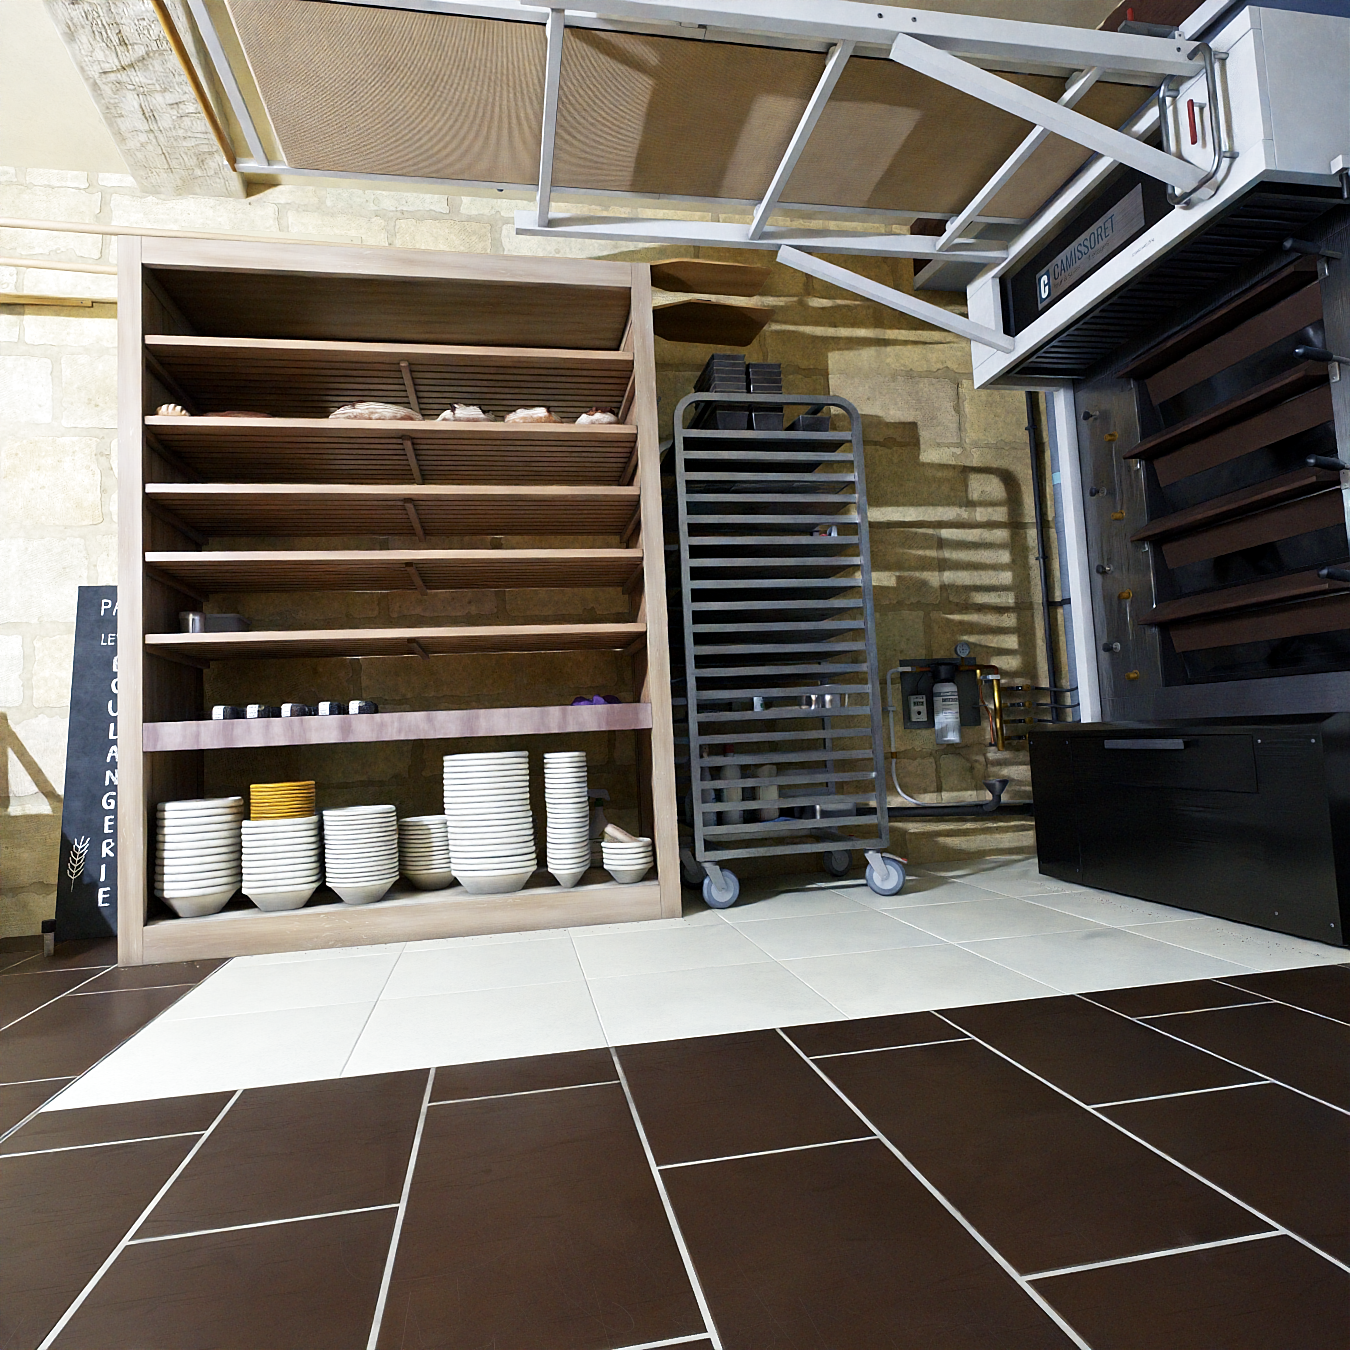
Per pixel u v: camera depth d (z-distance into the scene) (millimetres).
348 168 2381
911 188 2591
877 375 3552
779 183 2442
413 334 3111
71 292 3017
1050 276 2782
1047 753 2870
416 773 3097
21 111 2764
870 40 1944
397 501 2666
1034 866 3210
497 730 2546
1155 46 2042
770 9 1867
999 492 3605
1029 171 2538
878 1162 1078
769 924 2452
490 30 1946
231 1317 839
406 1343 790
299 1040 1648
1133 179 2414
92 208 3051
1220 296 2506
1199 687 2627
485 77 2082
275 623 3052
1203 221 2117
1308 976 1739
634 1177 1070
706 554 2939
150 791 2502
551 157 2287
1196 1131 1118
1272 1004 1585
